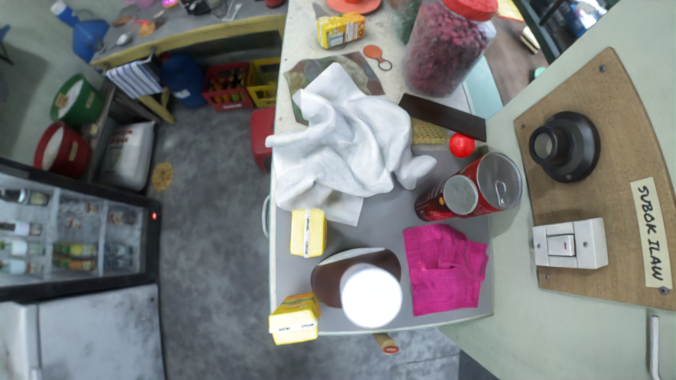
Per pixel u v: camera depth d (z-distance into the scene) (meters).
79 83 0.869
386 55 0.474
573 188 0.193
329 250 0.374
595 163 0.160
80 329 0.596
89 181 0.884
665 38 0.078
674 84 0.079
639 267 0.108
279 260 0.372
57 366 0.448
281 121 0.437
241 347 1.124
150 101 1.204
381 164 0.388
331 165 0.367
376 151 0.375
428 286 0.346
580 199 0.183
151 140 1.384
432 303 0.345
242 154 1.411
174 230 1.301
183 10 0.784
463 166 0.404
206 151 1.425
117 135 1.226
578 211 0.185
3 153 0.563
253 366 1.094
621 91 0.122
